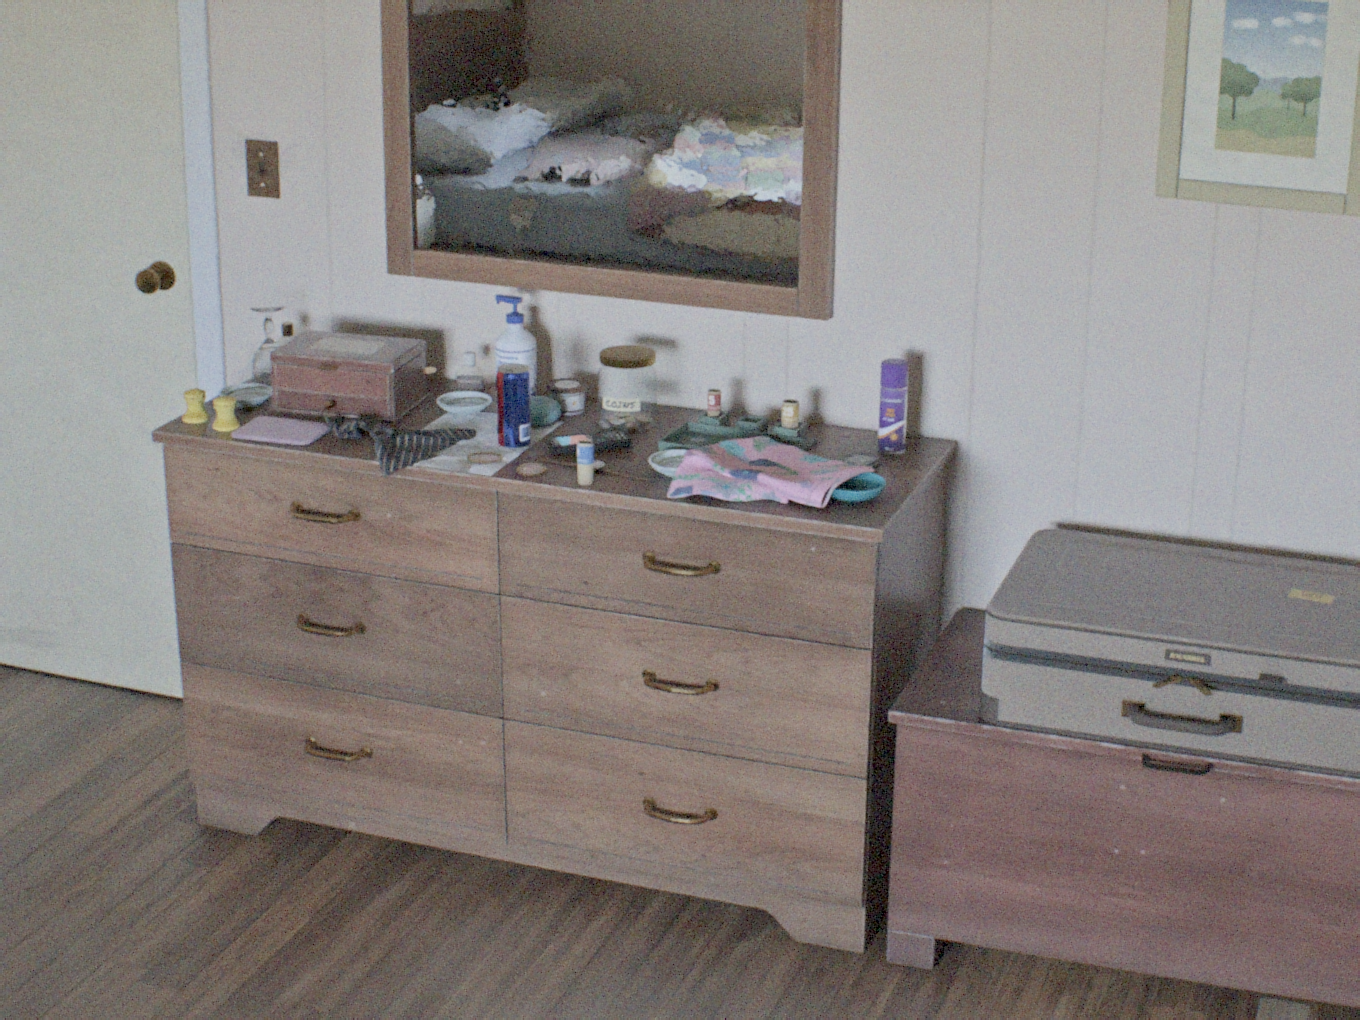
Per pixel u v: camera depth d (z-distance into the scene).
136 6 4.108
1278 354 3.678
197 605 3.905
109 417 4.410
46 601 4.604
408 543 3.733
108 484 4.461
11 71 4.233
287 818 4.123
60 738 4.392
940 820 3.598
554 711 3.750
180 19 4.073
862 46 3.725
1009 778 3.538
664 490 3.599
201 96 4.108
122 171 4.226
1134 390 3.769
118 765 4.294
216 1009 3.504
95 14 4.139
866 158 3.783
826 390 3.934
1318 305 3.633
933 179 3.760
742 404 3.990
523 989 3.603
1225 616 3.450
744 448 3.715
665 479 3.648
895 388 3.758
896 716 3.549
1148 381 3.757
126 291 4.306
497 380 3.728
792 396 3.956
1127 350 3.752
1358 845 3.398
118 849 3.980
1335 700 3.329
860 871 3.671
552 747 3.774
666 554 3.594
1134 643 3.397
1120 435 3.801
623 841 3.791
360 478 3.722
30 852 3.952
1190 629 3.407
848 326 3.885
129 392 4.376
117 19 4.128
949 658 3.750
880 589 3.539
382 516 3.732
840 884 3.690
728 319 3.947
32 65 4.215
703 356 3.983
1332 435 3.692
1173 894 3.517
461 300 4.091
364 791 3.922
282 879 3.908
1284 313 3.654
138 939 3.692
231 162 4.146
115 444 4.425
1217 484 3.777
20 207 4.322
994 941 3.639
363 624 3.809
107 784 4.217
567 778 3.784
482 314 4.087
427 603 3.758
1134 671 3.414
